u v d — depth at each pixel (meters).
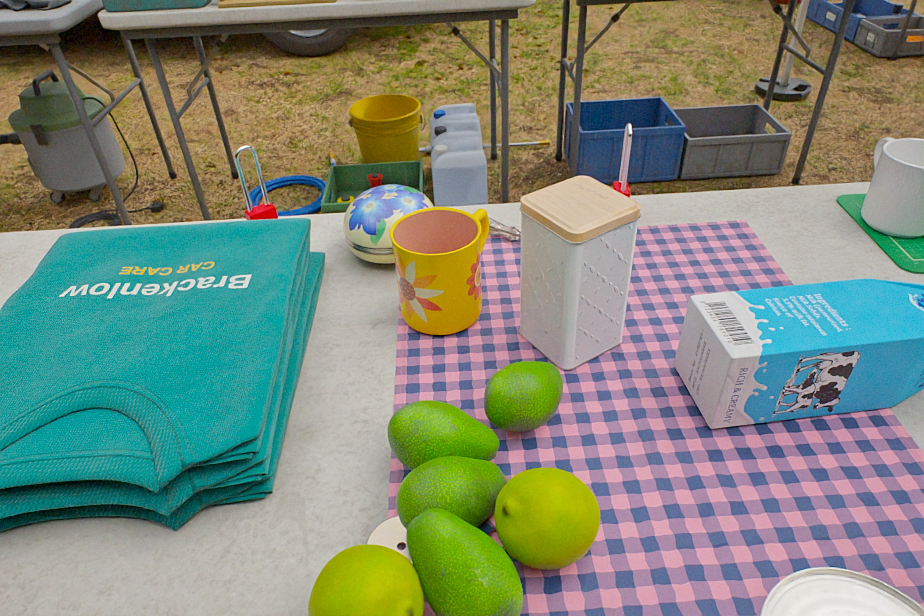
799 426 0.539
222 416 0.496
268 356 0.540
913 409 0.550
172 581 0.452
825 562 0.444
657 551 0.455
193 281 0.640
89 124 2.020
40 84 2.336
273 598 0.439
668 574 0.441
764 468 0.507
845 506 0.478
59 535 0.484
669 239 0.772
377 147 2.417
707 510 0.479
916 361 0.518
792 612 0.308
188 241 0.699
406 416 0.486
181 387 0.524
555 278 0.554
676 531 0.465
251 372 0.528
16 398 0.521
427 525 0.402
